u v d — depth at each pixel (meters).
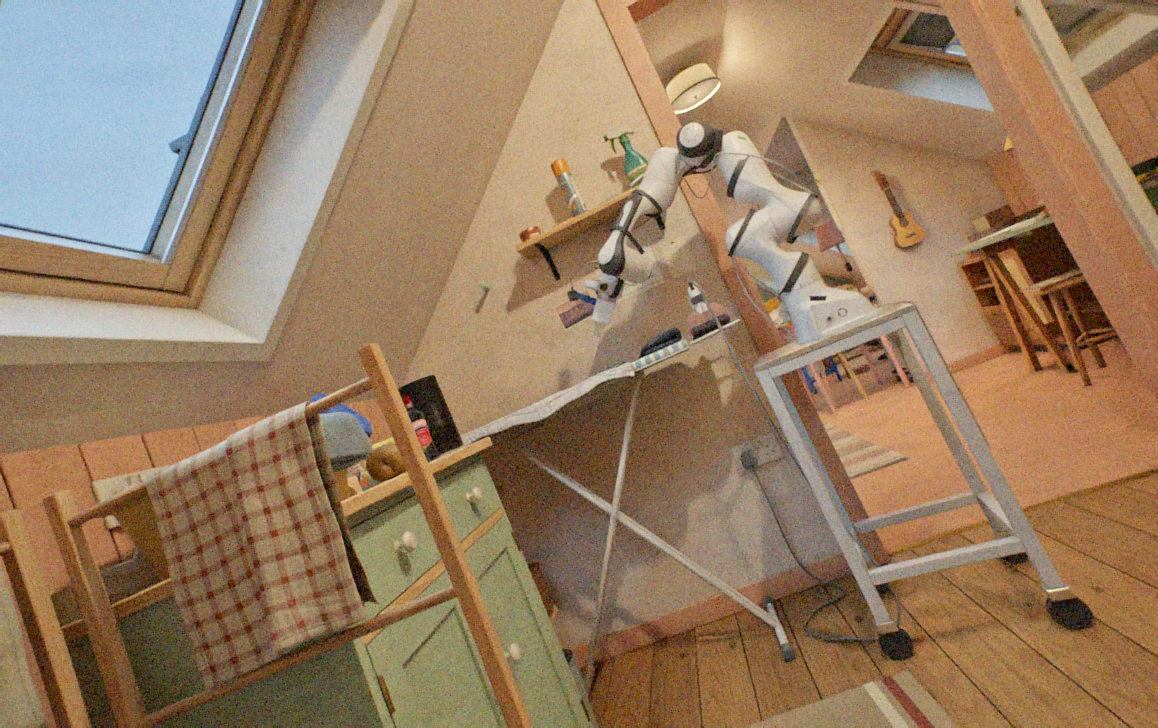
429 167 1.808
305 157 1.415
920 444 3.042
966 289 4.312
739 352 2.086
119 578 1.045
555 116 2.210
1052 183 1.954
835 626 1.753
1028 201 4.063
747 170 1.682
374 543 0.999
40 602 0.868
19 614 0.933
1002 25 1.938
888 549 2.078
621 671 2.027
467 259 2.270
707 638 1.993
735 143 1.705
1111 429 2.339
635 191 1.795
